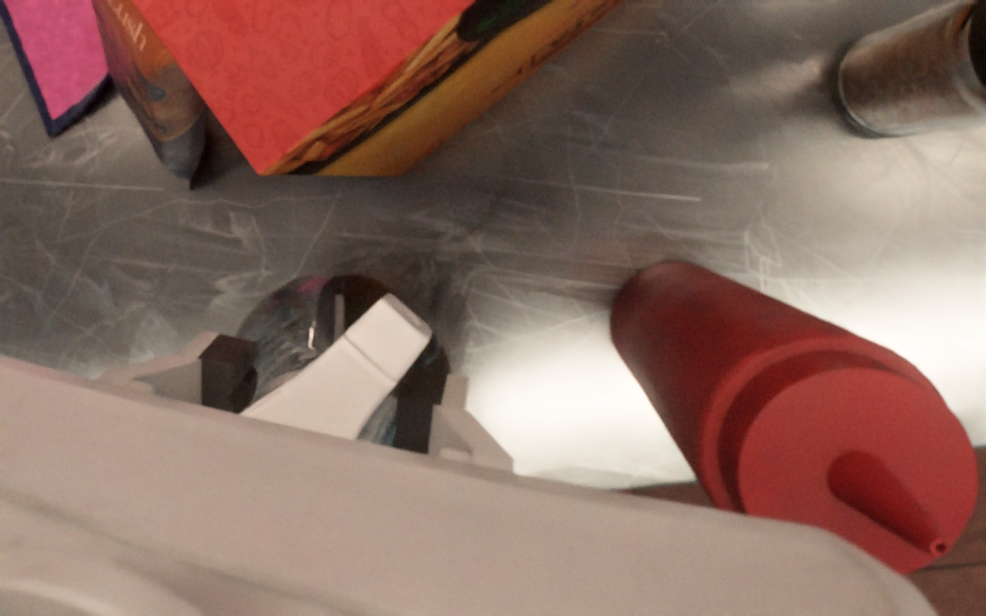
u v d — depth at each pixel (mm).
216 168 384
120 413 138
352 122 163
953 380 243
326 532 105
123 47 256
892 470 127
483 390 324
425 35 138
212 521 108
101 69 412
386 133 206
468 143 330
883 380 129
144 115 311
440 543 101
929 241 249
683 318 207
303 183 364
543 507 106
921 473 125
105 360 410
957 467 123
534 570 94
